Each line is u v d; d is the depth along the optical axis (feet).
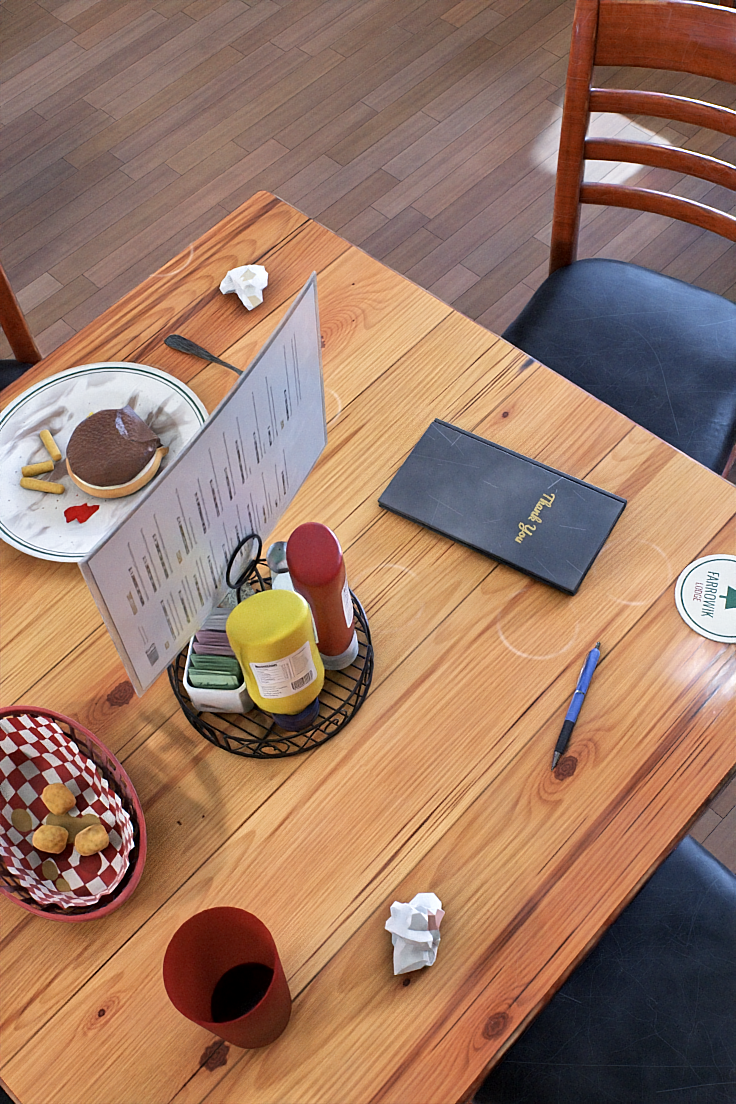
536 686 3.877
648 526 4.147
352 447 4.417
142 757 3.860
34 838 3.665
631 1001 4.233
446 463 4.293
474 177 8.616
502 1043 3.341
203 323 4.783
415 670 3.940
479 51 9.313
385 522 4.240
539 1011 3.399
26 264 8.529
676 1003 4.218
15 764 3.844
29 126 9.284
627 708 3.814
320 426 3.553
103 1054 3.410
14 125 9.304
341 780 3.768
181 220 8.630
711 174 5.501
